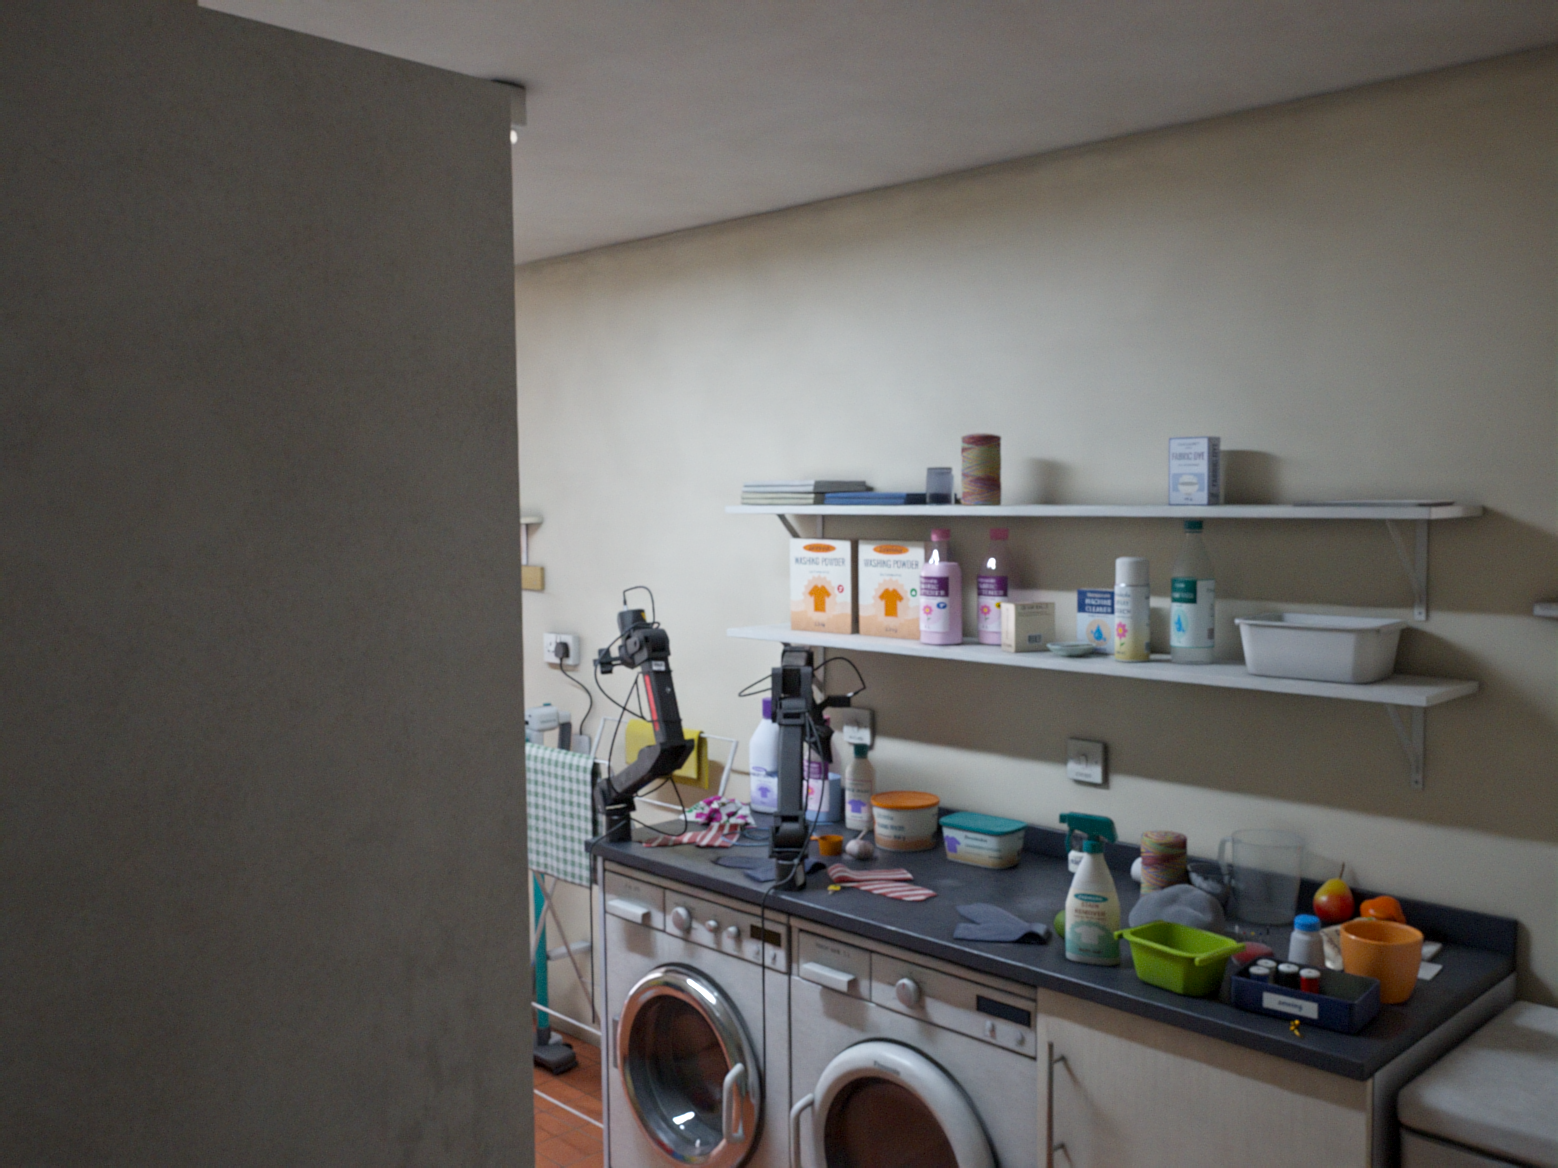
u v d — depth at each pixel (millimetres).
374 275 962
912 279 3227
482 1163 1059
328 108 932
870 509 3050
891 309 3277
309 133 922
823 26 2119
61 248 809
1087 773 2942
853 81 2409
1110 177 2844
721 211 3528
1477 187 2348
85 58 815
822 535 3472
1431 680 2399
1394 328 2458
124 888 849
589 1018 4294
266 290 904
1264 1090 2064
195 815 881
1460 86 2358
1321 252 2543
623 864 3182
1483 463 2365
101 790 837
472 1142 1051
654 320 3893
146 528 851
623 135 2759
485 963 1054
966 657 2884
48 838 815
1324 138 2527
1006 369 3053
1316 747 2600
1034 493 3018
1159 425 2796
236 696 898
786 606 3581
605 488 4093
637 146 2849
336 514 947
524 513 4395
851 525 3405
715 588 3772
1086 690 2952
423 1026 1014
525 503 4388
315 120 925
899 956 2589
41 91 797
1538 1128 1841
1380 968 2134
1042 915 2609
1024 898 2717
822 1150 2705
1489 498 2361
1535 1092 1947
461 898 1035
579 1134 3697
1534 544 2315
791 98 2510
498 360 1043
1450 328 2391
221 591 888
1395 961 2128
